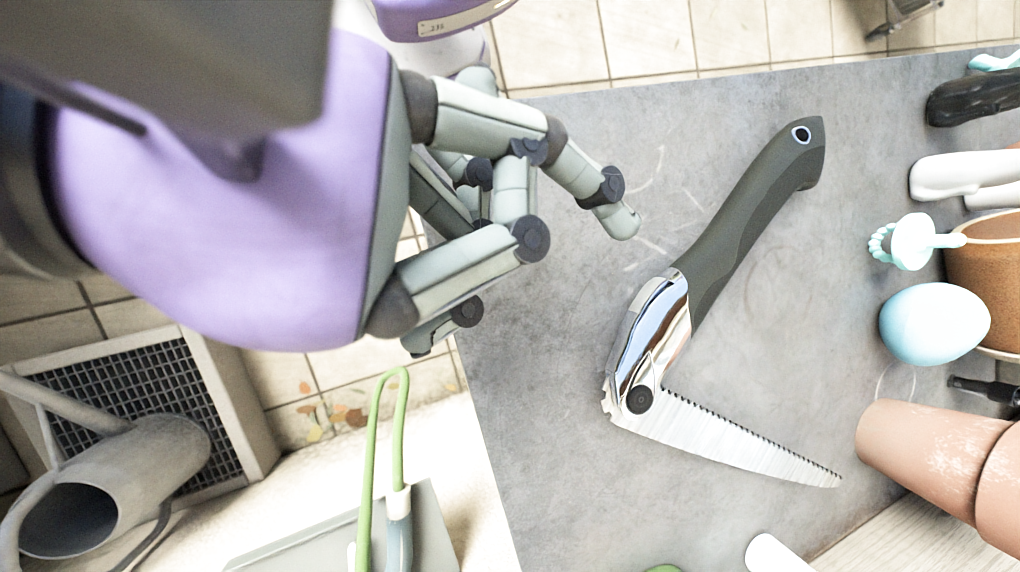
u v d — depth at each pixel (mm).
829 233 273
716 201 233
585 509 226
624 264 215
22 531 544
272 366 885
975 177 261
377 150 72
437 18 458
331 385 934
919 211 309
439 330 127
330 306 69
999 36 1769
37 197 52
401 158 79
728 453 236
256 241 61
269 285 65
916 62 285
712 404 252
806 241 266
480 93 93
